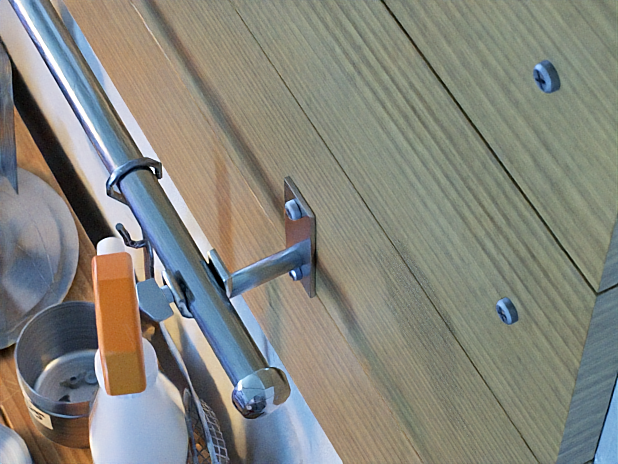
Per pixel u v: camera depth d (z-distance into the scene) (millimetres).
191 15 902
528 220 611
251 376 827
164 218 878
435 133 658
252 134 890
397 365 826
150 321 1518
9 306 1437
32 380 1407
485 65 590
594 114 531
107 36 1103
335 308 883
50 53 936
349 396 929
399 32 649
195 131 996
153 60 1018
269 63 813
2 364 1427
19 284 1445
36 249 1463
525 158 591
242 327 848
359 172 759
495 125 603
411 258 743
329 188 808
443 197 678
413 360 800
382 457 919
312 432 1137
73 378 1412
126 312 1107
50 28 942
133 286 1119
